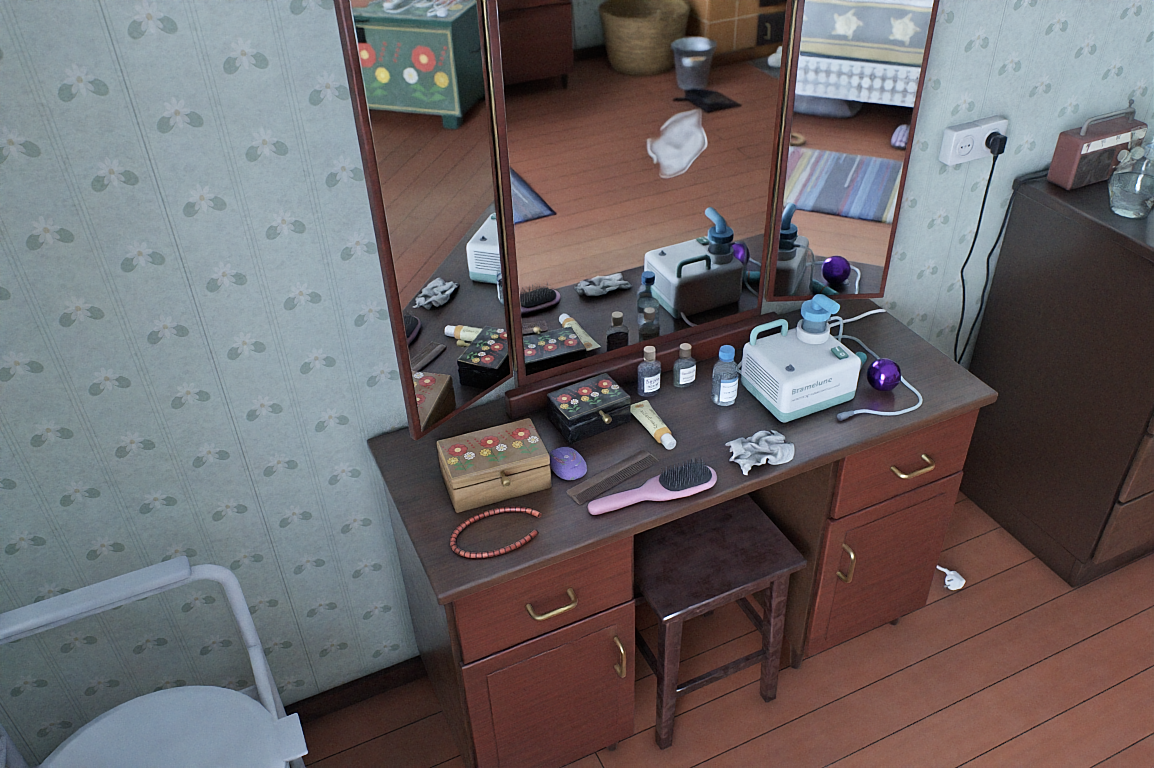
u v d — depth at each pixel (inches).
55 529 63.34
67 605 59.35
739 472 65.45
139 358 59.39
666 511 62.68
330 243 60.67
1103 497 86.02
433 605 64.99
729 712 82.85
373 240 61.83
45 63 48.70
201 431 64.03
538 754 72.07
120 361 58.97
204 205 56.00
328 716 83.72
